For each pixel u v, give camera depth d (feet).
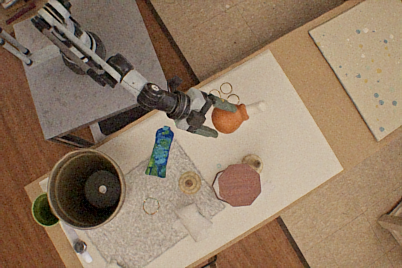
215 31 7.523
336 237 6.949
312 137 4.379
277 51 4.527
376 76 4.463
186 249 4.203
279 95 4.449
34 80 4.400
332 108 4.428
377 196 7.054
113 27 4.489
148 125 4.401
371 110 4.392
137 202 4.264
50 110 4.348
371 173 7.118
